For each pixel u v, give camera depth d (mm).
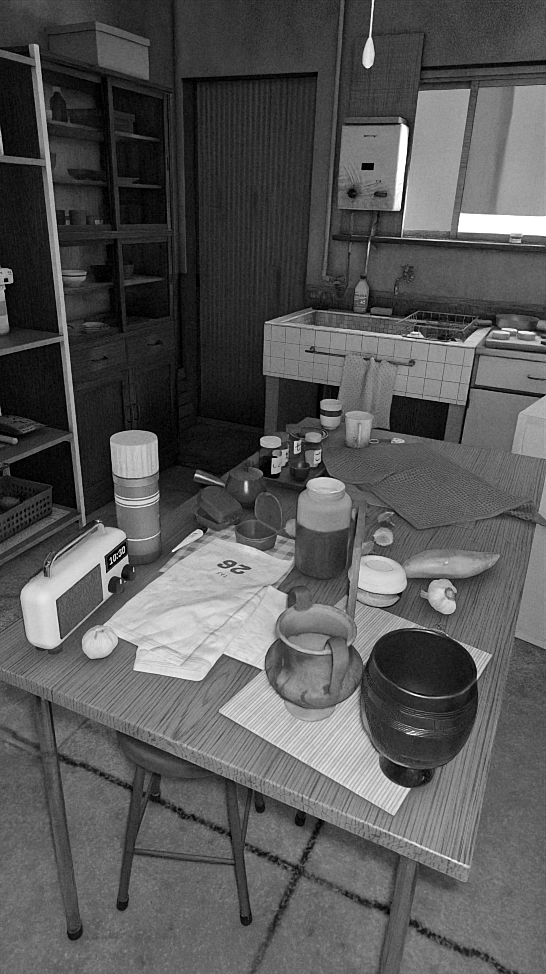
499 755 1670
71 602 919
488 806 1526
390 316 3263
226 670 907
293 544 1245
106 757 1620
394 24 2850
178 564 1154
